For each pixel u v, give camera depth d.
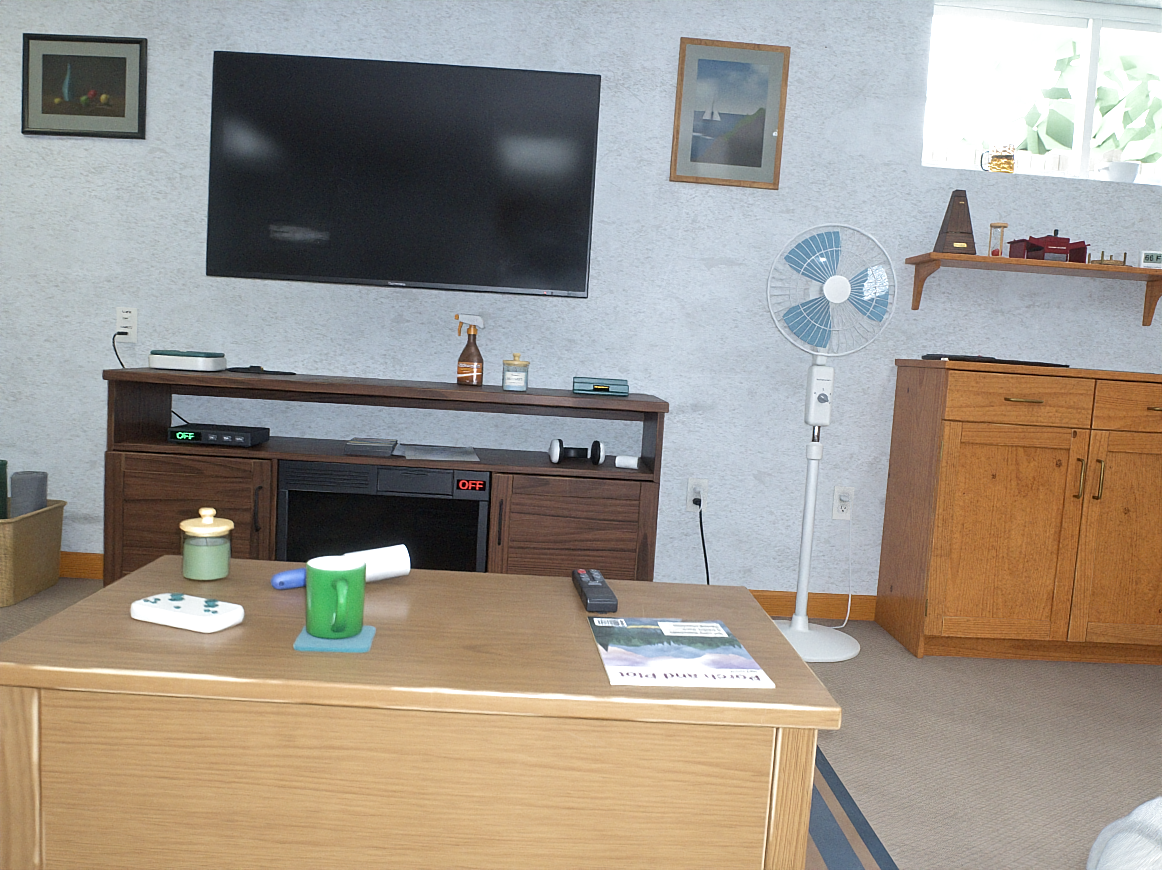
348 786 1.133
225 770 1.127
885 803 1.830
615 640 1.297
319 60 2.601
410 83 2.613
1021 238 3.059
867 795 1.860
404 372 3.048
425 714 1.127
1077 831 1.750
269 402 3.045
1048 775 1.995
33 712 1.105
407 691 1.088
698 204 3.023
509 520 2.654
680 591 1.603
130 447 2.627
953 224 2.909
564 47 2.967
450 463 2.655
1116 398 2.688
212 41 2.937
